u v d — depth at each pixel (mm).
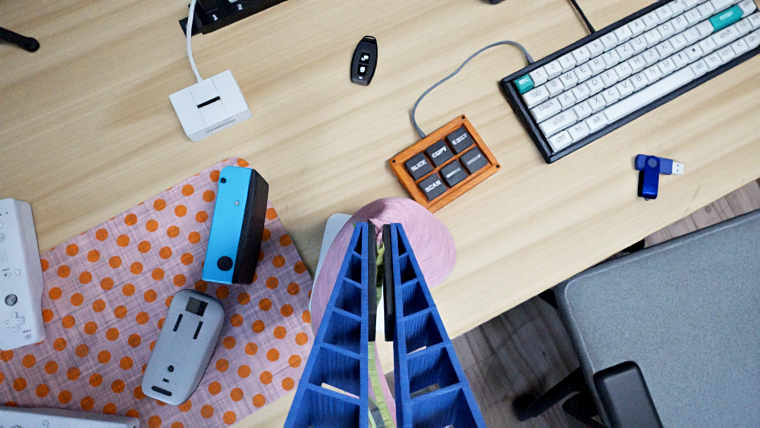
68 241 508
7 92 532
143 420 484
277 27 557
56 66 539
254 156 533
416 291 117
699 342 799
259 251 512
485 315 517
